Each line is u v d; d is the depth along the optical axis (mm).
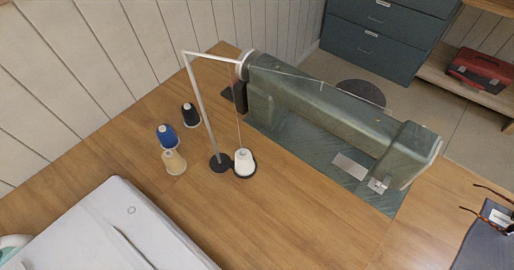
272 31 1871
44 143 1013
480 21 2171
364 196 970
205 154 1079
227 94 1231
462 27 2278
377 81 2405
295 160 1057
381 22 2035
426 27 1894
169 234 785
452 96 2292
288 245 880
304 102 861
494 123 2127
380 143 765
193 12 1241
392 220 921
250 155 929
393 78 2366
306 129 1141
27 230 919
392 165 787
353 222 919
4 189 985
